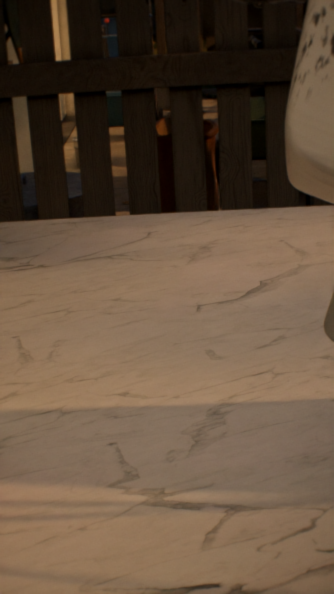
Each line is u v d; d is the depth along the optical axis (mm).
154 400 646
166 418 619
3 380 692
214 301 828
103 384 676
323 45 180
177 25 2279
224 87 2337
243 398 641
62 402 651
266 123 2372
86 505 523
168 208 3512
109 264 949
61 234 1069
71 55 2305
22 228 1105
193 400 643
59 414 634
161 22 8985
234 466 555
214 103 8268
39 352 740
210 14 8123
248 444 579
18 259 985
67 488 541
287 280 871
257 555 469
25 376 697
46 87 2296
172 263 941
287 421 605
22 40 2289
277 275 887
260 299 826
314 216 1082
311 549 470
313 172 186
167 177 3478
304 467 549
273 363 694
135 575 458
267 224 1060
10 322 807
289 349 717
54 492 538
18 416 634
